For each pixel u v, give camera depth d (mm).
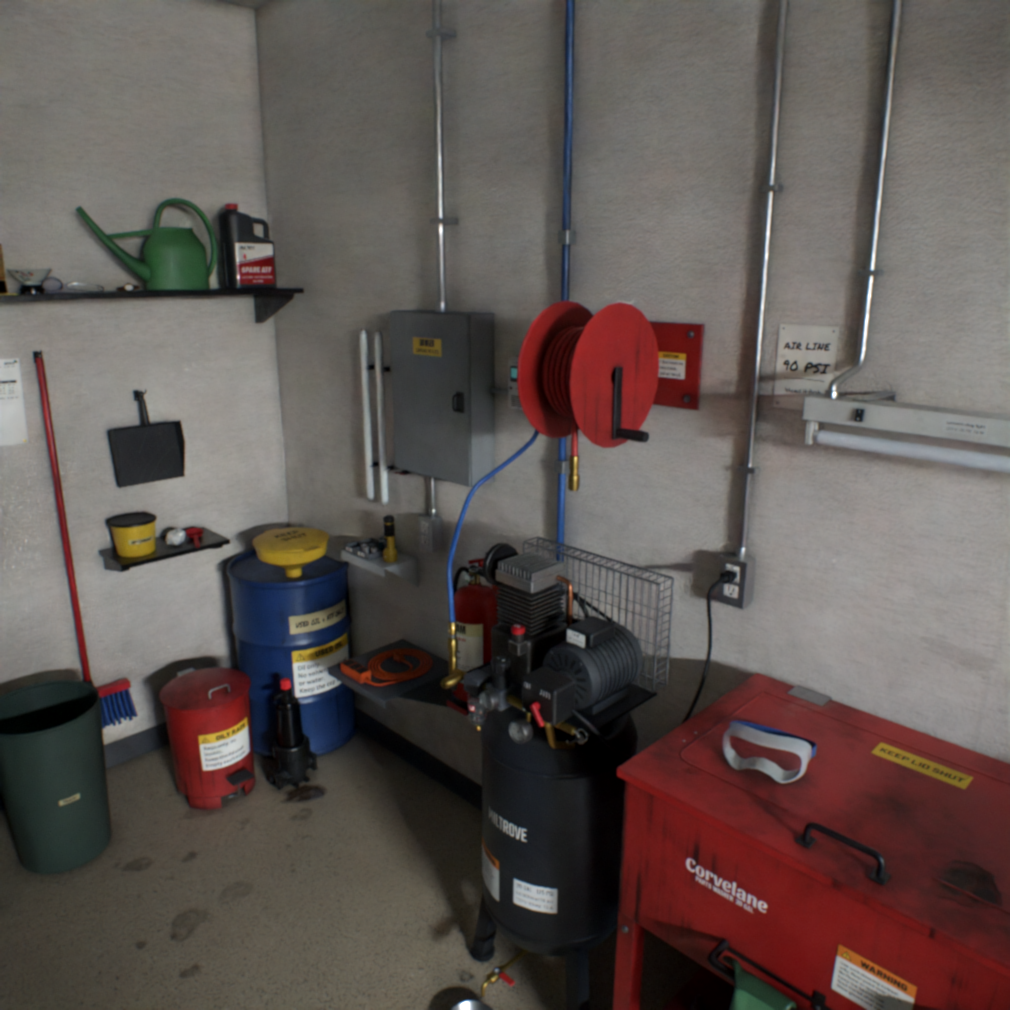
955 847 1280
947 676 1612
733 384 1831
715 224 1787
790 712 1689
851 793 1421
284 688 2877
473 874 2521
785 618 1849
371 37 2475
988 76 1367
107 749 3037
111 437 2790
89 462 2801
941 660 1615
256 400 3209
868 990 1217
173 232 2662
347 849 2629
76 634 2879
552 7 1981
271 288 2929
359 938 2270
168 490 3023
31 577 2735
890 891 1190
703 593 1997
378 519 2938
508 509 2439
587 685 1751
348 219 2730
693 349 1878
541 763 1802
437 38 2206
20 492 2661
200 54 2796
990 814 1359
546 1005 2057
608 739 1835
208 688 2802
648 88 1838
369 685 2631
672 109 1806
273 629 2970
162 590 3080
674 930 1485
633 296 1977
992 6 1341
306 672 3037
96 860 2563
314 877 2504
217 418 3107
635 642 1862
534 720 1864
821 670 1809
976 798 1402
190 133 2827
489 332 2325
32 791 2395
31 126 2478
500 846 1921
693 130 1780
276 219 3047
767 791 1430
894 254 1535
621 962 1619
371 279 2702
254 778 2958
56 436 2709
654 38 1803
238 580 2961
